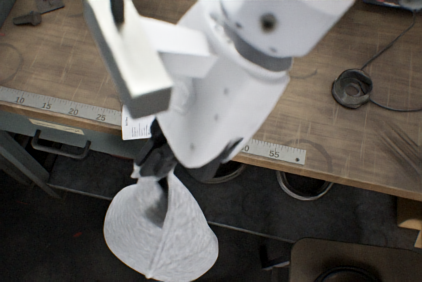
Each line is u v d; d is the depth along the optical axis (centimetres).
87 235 144.9
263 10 24.5
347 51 76.2
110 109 71.5
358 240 126.7
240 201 131.9
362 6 80.4
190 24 30.6
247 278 138.7
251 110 28.8
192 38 27.7
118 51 23.4
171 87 22.9
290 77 74.0
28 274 139.7
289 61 30.3
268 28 25.0
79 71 74.8
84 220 147.1
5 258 141.9
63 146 140.1
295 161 67.3
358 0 81.0
